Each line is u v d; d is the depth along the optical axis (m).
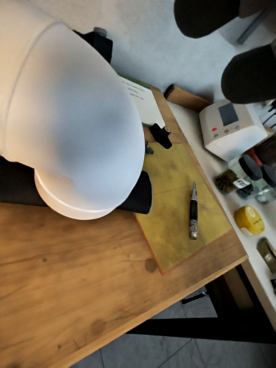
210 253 0.319
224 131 0.514
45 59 0.100
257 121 0.507
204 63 0.537
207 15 0.080
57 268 0.188
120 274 0.219
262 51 0.081
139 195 0.253
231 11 0.077
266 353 1.491
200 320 0.563
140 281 0.228
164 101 0.522
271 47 0.077
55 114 0.106
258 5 0.070
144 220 0.276
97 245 0.221
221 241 0.351
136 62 0.469
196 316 1.318
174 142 0.437
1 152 0.125
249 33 0.494
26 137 0.111
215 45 0.499
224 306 0.495
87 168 0.131
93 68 0.115
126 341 1.015
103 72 0.120
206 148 0.545
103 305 0.194
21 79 0.097
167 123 0.467
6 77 0.096
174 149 0.421
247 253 0.413
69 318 0.174
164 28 0.421
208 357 1.218
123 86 0.137
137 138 0.148
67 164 0.125
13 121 0.105
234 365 1.289
